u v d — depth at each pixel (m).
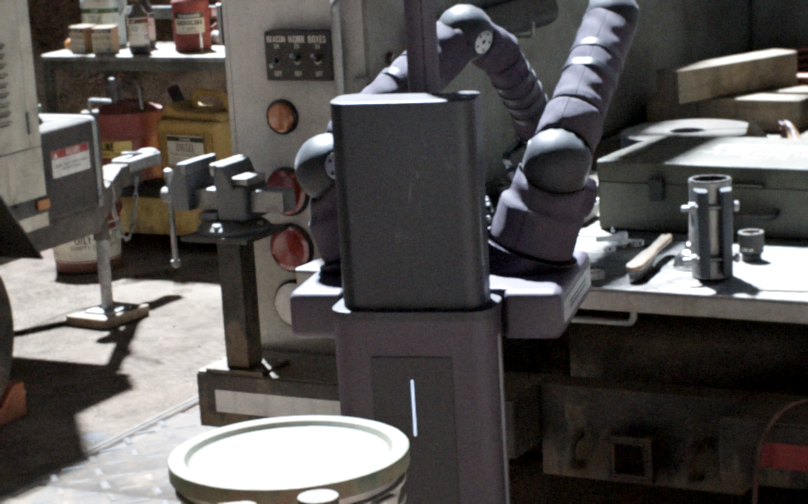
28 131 6.707
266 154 4.786
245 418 4.701
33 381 6.894
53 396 6.701
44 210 6.808
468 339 3.319
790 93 5.744
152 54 8.572
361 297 3.362
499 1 5.145
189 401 6.529
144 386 6.749
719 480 4.322
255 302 4.701
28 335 7.509
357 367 3.374
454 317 3.315
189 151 8.658
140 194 8.711
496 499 3.383
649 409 4.362
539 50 5.359
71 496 5.696
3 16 6.577
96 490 5.733
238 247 4.634
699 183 4.004
